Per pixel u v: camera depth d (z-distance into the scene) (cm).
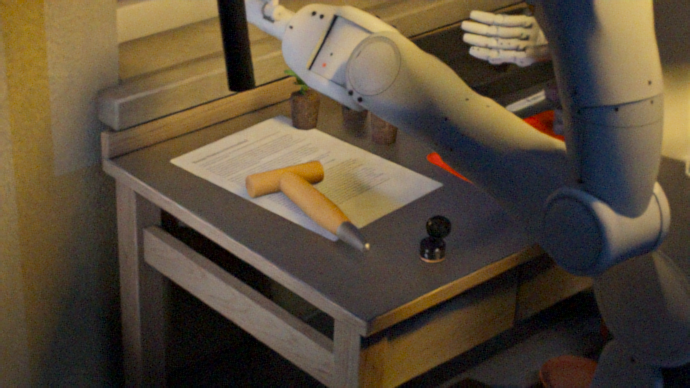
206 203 187.1
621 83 131.4
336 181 193.3
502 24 193.8
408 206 187.9
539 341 278.4
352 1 225.8
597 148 133.6
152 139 200.7
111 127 199.9
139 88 196.9
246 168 195.8
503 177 144.3
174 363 225.0
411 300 168.4
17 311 200.7
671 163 151.2
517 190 143.0
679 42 152.0
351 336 168.3
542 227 141.0
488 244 180.0
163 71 201.8
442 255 175.6
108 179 202.9
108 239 206.9
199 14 216.1
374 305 167.1
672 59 153.5
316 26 163.8
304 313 241.1
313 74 161.1
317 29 163.6
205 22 216.5
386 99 153.6
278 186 188.5
